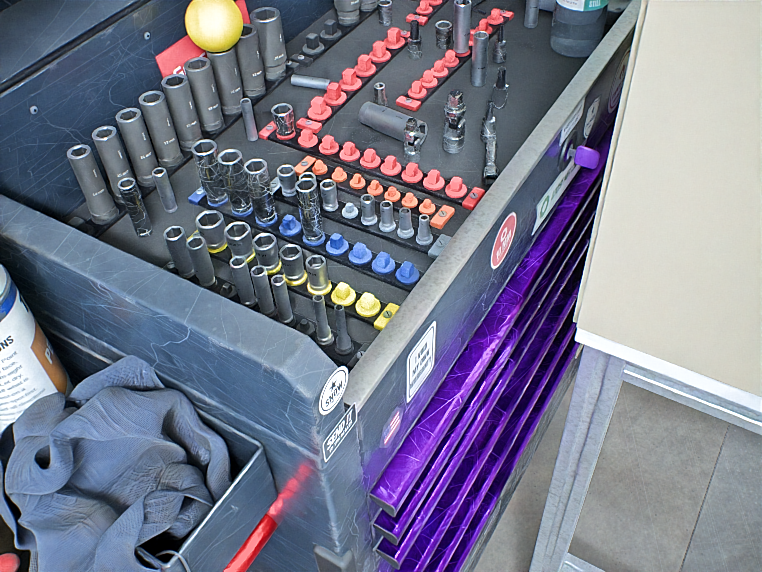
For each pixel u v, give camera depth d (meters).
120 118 0.749
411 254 0.715
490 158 0.789
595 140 0.900
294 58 0.962
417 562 0.796
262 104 0.906
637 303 0.721
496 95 0.860
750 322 0.665
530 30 0.993
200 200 0.778
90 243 0.525
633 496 1.562
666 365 0.765
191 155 0.834
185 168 0.827
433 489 0.738
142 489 0.526
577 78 0.787
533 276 0.779
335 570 0.618
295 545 0.653
